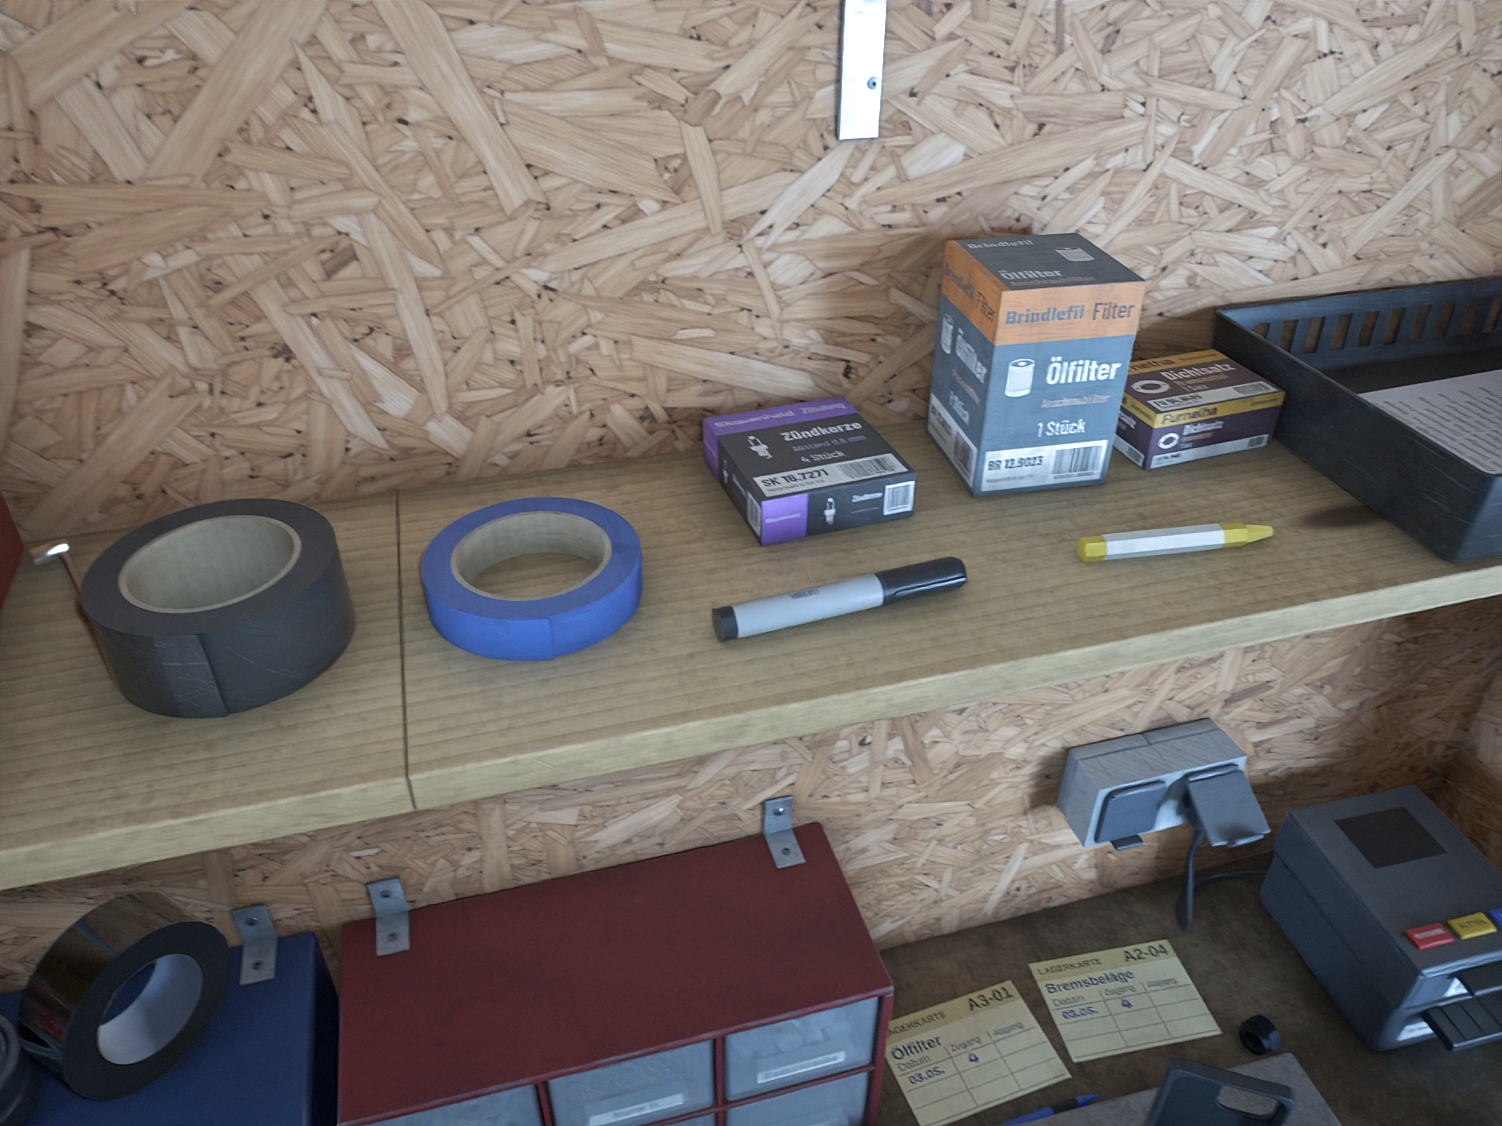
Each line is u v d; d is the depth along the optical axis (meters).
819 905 0.868
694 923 0.854
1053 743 0.972
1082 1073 0.969
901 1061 0.978
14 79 0.496
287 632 0.495
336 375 0.615
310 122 0.541
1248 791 0.957
